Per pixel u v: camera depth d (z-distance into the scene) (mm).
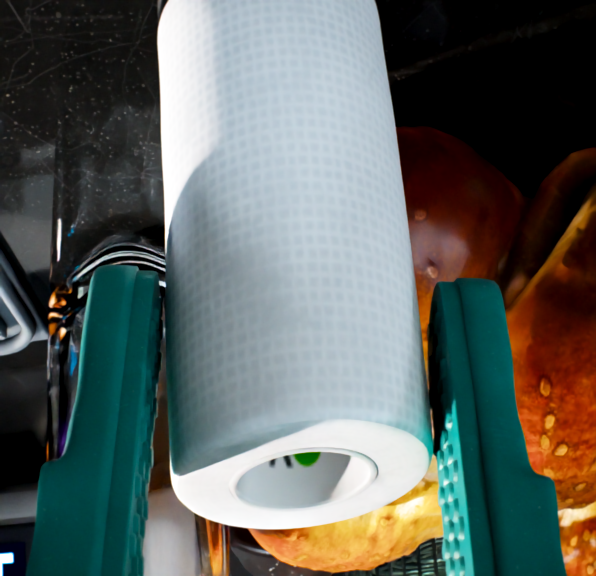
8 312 272
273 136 165
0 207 240
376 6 199
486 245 214
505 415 153
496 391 156
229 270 159
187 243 167
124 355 157
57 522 138
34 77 206
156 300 172
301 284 155
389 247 165
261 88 169
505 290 218
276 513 178
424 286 210
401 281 165
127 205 245
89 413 150
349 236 160
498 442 149
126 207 245
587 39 211
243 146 166
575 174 230
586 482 207
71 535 137
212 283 160
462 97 223
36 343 294
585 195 220
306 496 177
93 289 166
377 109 177
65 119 218
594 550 251
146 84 212
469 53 212
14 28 195
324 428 151
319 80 170
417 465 166
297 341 152
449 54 212
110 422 149
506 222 220
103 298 164
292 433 151
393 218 169
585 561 252
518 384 203
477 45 210
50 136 222
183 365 161
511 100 225
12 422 334
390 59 212
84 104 215
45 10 192
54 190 237
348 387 150
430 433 162
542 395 200
